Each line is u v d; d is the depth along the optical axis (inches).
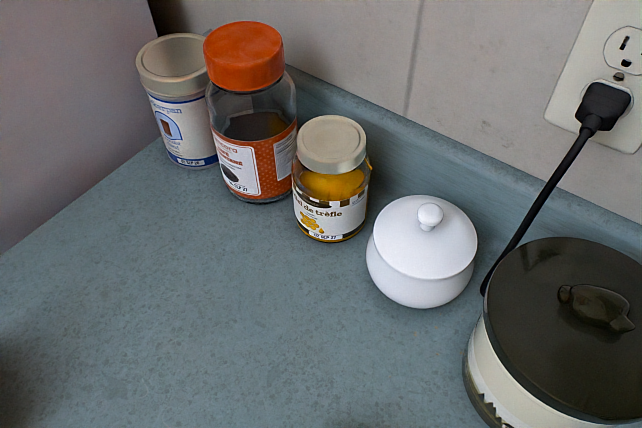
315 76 20.49
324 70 19.94
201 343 17.00
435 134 18.35
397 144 19.09
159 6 23.86
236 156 18.39
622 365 11.77
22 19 16.79
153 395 15.94
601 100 13.00
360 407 15.69
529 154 16.67
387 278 16.07
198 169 21.85
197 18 22.69
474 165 17.55
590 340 12.10
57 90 19.03
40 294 18.16
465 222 16.29
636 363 11.80
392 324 17.40
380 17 16.68
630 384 11.53
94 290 18.25
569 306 12.36
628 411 11.25
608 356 11.88
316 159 16.27
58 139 20.06
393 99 18.73
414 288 15.72
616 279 13.18
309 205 17.80
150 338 17.11
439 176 18.85
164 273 18.68
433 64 16.63
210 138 20.82
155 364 16.56
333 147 16.66
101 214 20.39
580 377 11.63
